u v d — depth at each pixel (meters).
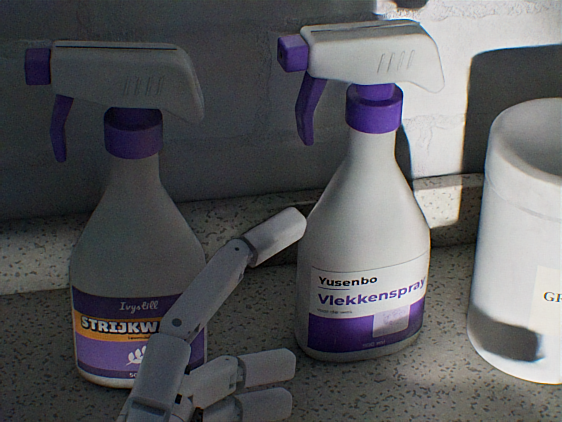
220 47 0.954
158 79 0.822
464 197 1.041
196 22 0.940
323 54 0.836
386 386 0.941
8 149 0.962
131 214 0.865
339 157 1.022
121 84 0.822
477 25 0.986
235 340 0.974
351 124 0.877
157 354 0.589
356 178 0.893
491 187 0.904
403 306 0.943
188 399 0.648
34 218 0.991
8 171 0.971
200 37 0.947
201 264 0.898
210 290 0.613
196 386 0.665
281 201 1.015
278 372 0.707
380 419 0.916
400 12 0.968
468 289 1.024
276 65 0.970
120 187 0.861
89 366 0.923
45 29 0.920
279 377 0.708
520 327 0.927
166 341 0.593
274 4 0.945
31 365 0.947
